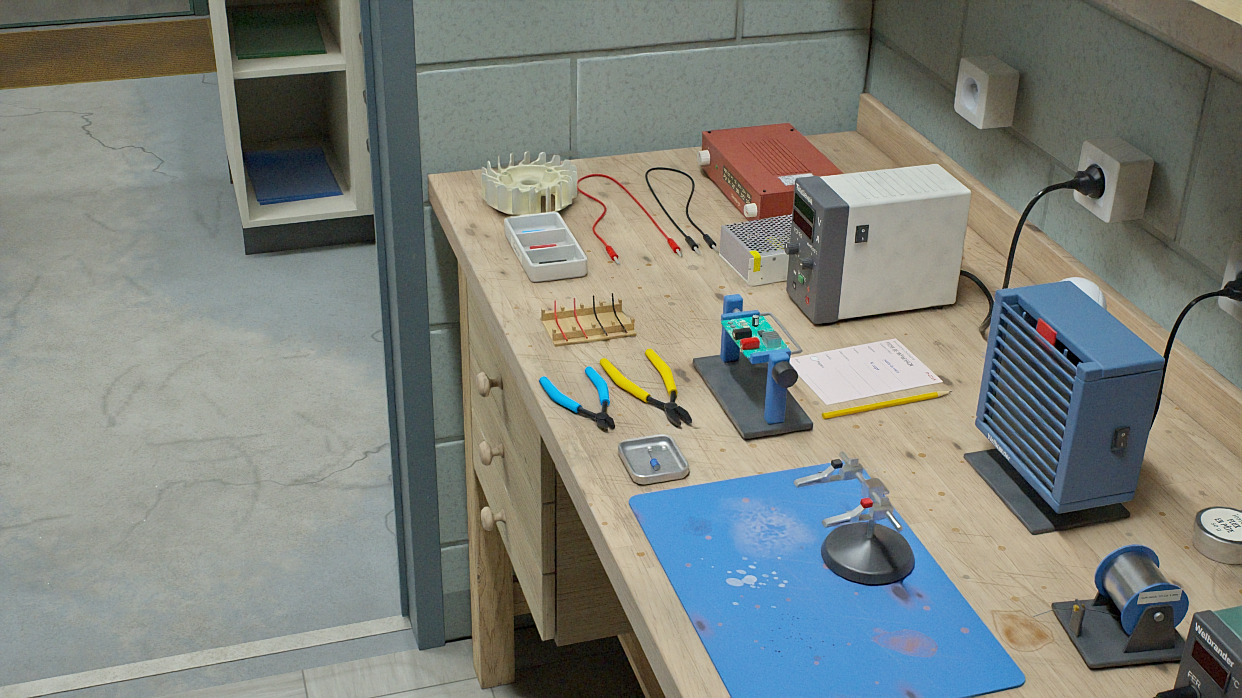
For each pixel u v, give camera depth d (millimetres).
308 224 3965
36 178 4354
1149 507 1512
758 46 2281
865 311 1828
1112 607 1363
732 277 1930
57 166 4431
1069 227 1875
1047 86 1881
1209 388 1622
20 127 4685
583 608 1975
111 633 2668
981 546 1452
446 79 2159
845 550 1413
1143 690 1283
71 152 4523
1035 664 1308
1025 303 1486
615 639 2678
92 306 3700
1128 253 1765
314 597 2763
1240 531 1436
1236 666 1184
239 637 2665
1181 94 1636
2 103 4857
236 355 3509
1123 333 1429
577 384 1696
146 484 3059
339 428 3250
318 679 2576
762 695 1265
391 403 2494
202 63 5212
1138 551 1333
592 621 1990
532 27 2159
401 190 2212
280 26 3960
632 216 2083
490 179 2089
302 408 3317
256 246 3952
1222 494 1534
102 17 5571
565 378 1707
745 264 1914
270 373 3442
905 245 1798
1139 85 1704
